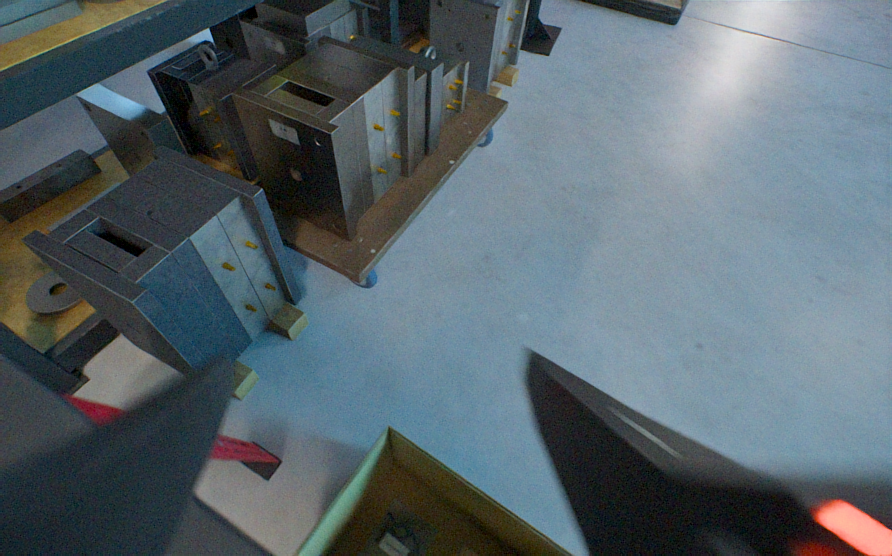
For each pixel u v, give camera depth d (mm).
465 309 1119
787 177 1496
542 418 115
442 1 1447
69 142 1438
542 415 115
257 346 1032
